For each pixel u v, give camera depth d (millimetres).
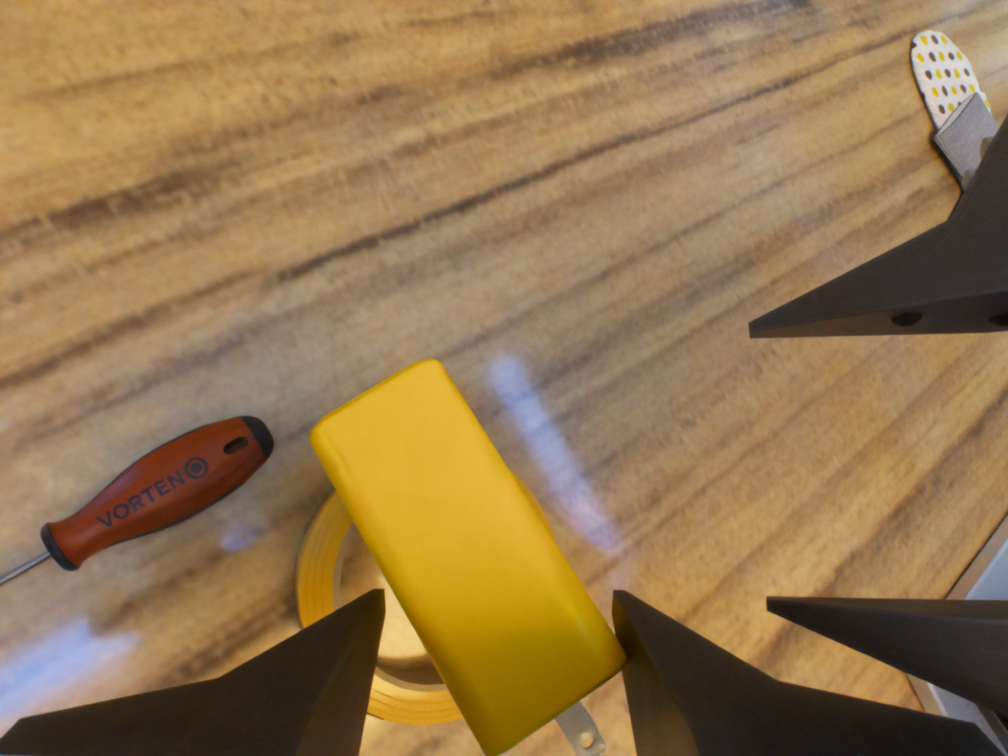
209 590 227
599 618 115
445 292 287
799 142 413
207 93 259
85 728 77
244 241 255
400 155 291
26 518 209
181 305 241
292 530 242
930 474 407
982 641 111
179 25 259
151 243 240
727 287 361
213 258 248
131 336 232
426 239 288
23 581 205
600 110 346
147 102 249
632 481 310
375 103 290
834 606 127
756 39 415
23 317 219
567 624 112
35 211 226
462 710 111
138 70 250
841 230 414
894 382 408
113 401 225
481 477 119
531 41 335
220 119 260
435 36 311
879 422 395
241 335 248
